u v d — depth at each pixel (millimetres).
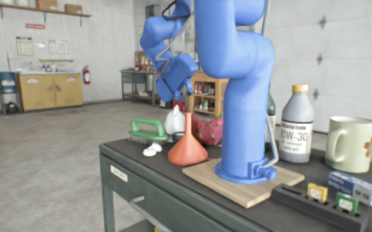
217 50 457
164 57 852
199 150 693
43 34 6146
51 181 2378
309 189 459
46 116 5388
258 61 500
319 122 3991
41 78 5815
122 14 7385
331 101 3823
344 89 3673
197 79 5278
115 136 3876
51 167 2704
